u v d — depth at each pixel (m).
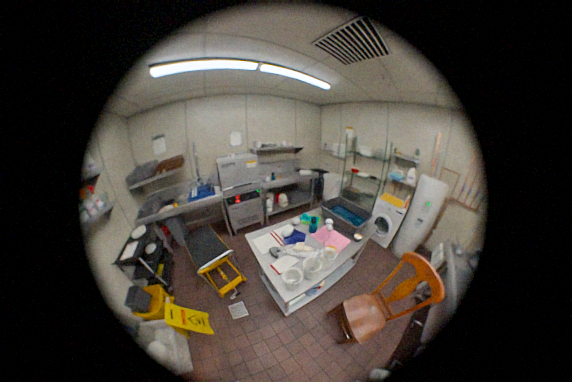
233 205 2.052
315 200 3.573
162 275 1.011
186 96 1.205
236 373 0.396
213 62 0.611
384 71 0.612
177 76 0.630
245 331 0.855
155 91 0.664
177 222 1.722
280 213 3.031
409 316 0.631
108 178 0.579
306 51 0.639
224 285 1.392
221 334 0.764
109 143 0.523
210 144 1.999
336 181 2.721
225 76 1.020
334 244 0.973
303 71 1.074
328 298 1.232
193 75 0.749
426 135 1.003
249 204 2.210
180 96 1.116
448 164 0.800
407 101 0.997
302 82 1.441
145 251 1.084
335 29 0.296
